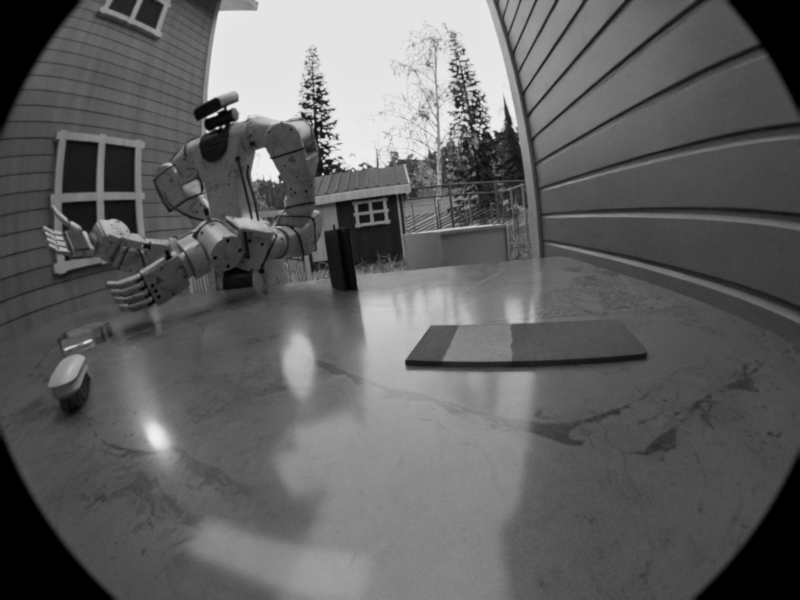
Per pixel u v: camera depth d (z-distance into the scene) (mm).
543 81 1015
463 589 55
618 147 645
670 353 157
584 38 603
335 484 107
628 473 82
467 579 59
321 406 172
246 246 561
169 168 725
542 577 53
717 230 345
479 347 223
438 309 355
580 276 429
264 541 74
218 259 519
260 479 108
